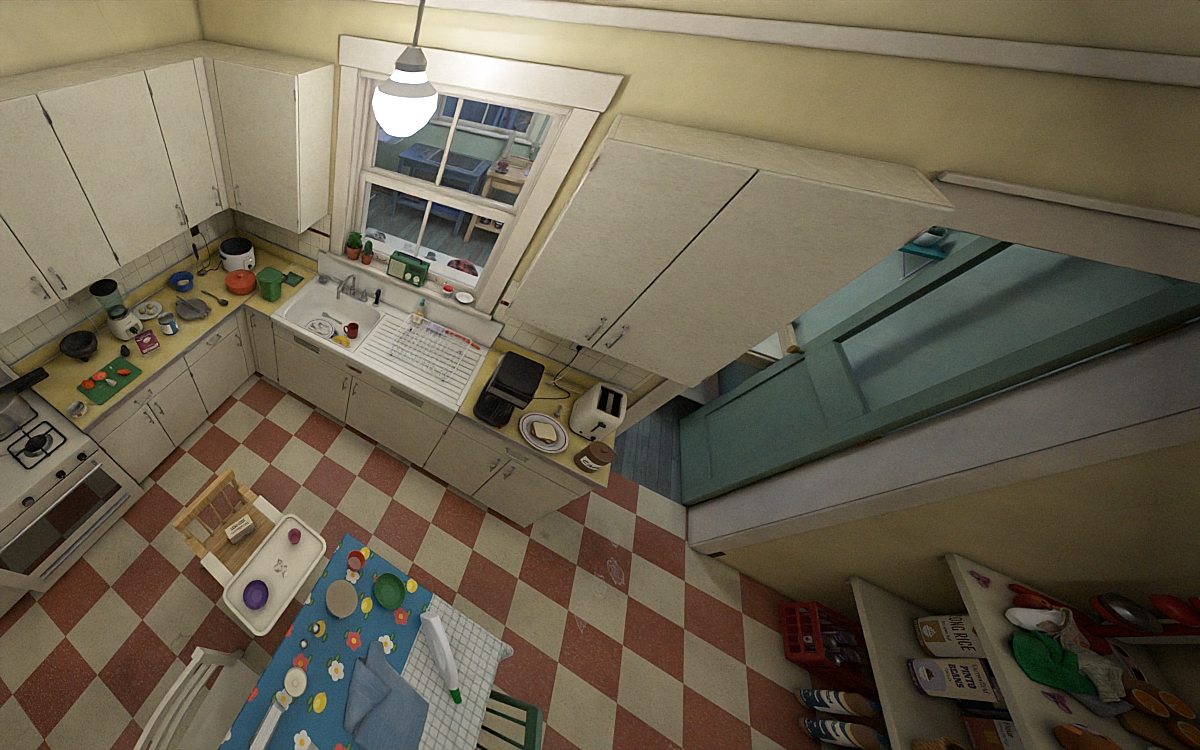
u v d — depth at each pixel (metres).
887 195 0.916
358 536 2.395
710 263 1.185
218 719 1.500
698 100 1.181
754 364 2.556
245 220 2.809
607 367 1.926
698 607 2.177
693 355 1.385
